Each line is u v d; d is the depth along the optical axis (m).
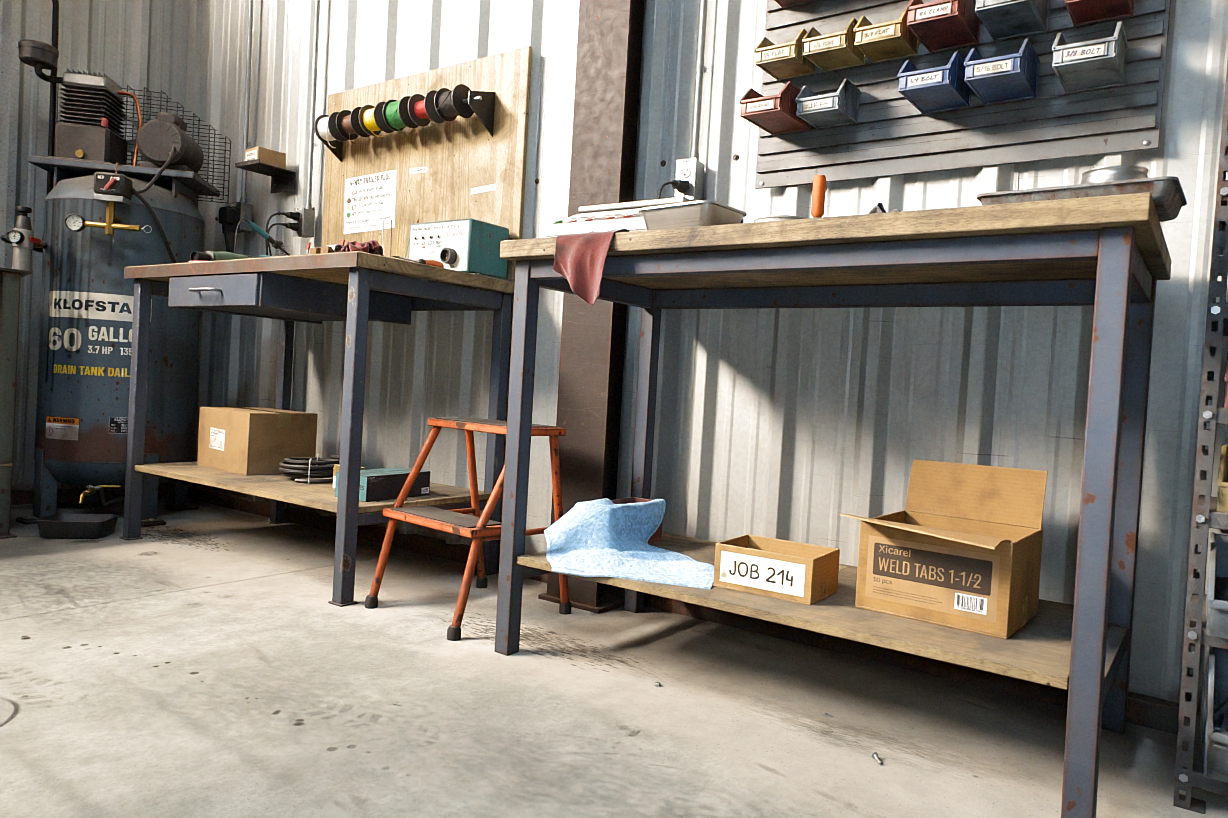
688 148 2.297
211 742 1.342
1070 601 1.733
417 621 2.053
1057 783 1.372
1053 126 1.741
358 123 2.870
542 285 1.863
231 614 2.029
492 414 2.583
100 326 2.969
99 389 2.976
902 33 1.805
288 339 3.225
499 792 1.229
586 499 2.255
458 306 2.682
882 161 1.952
